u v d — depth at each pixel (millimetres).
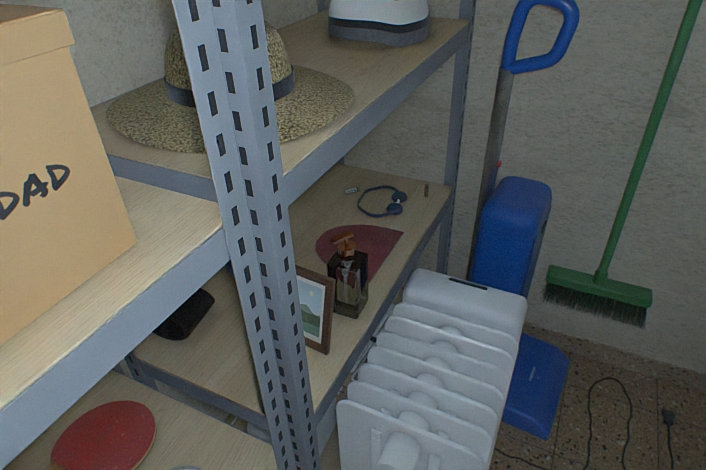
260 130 484
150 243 450
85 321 370
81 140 375
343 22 926
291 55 940
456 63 1211
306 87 726
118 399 844
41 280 369
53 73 343
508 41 981
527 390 1390
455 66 1216
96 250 410
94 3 718
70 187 375
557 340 1589
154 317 415
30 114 335
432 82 1318
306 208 1328
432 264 1662
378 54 928
